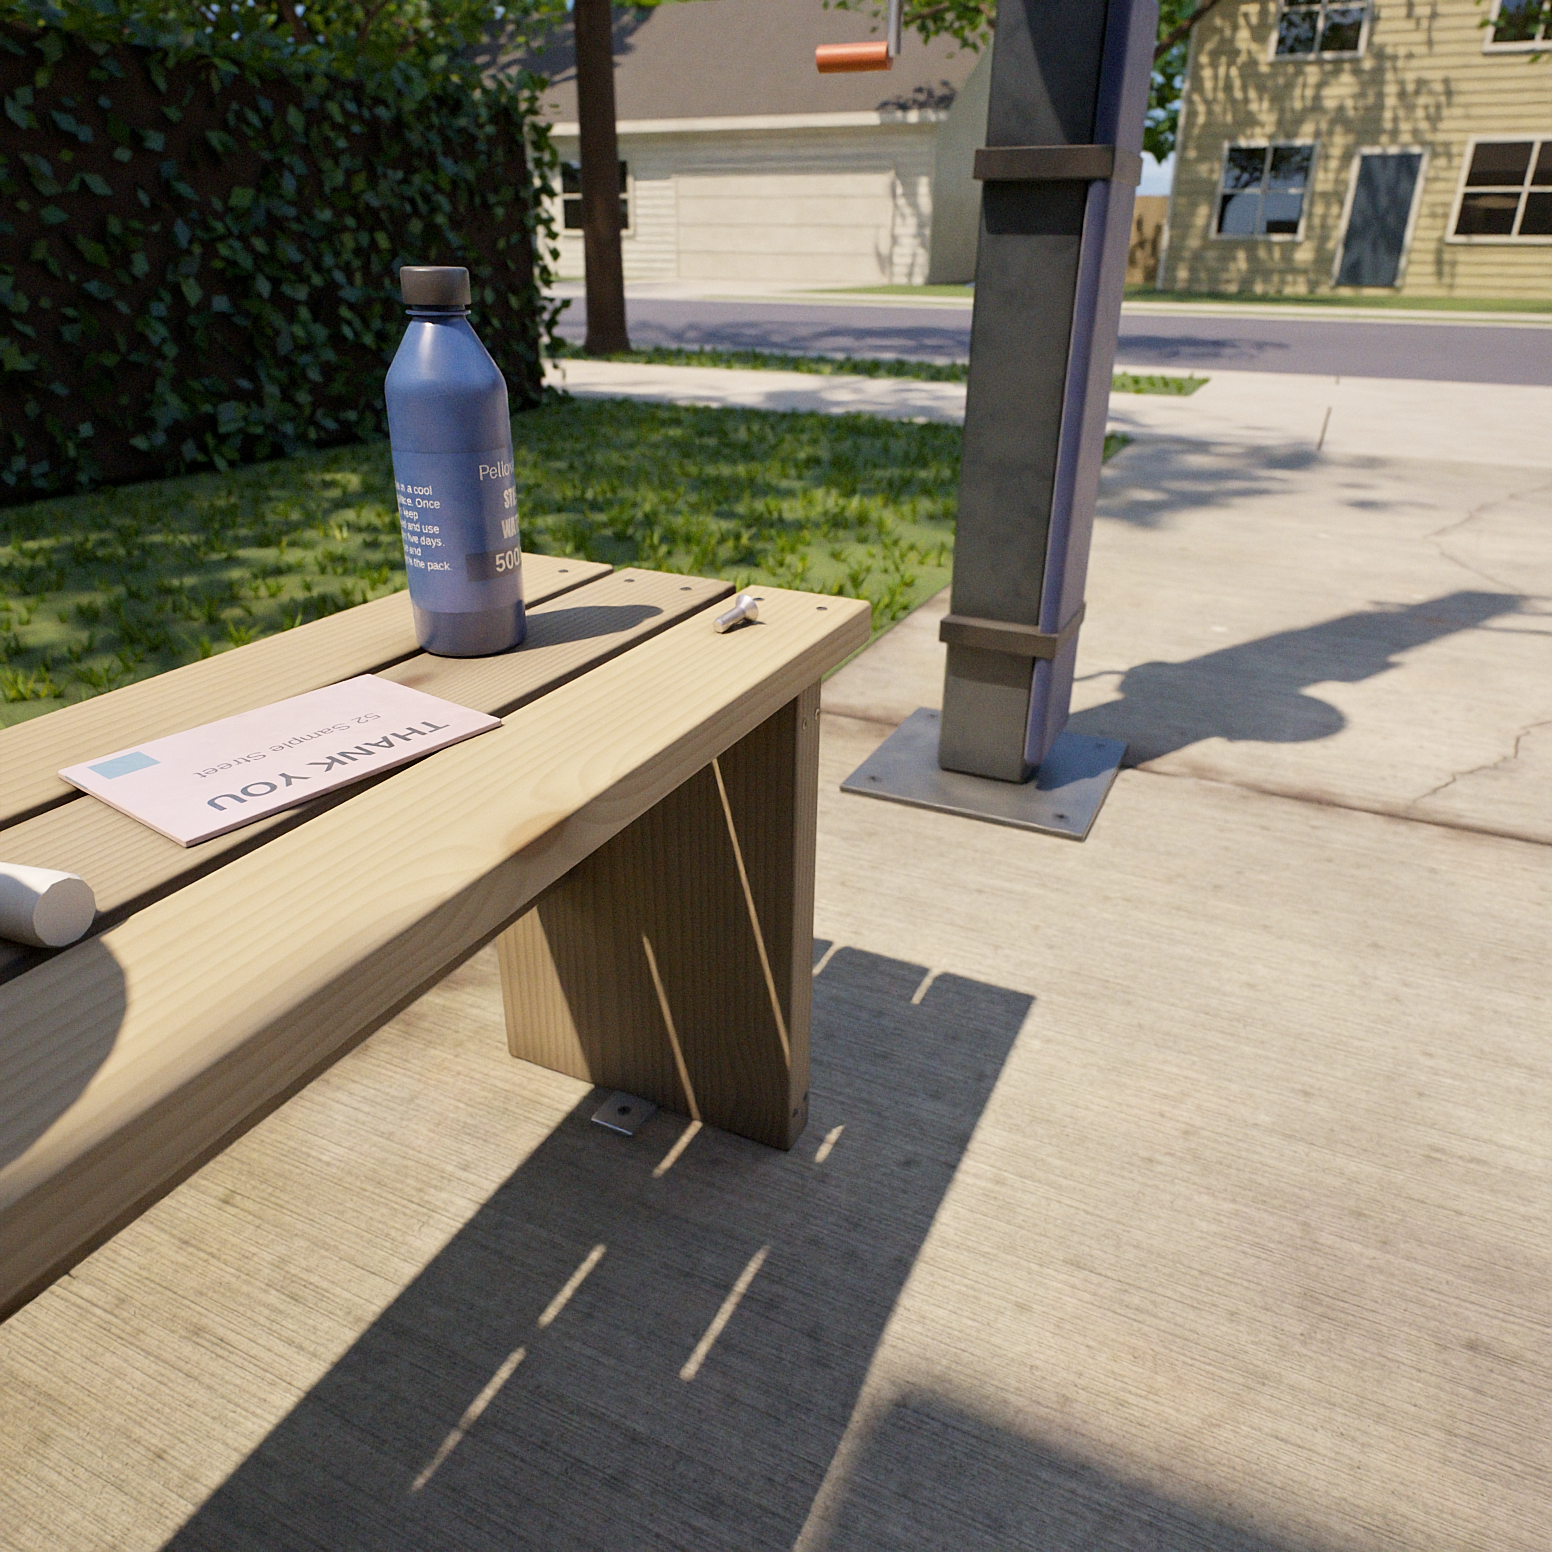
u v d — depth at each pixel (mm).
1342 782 1551
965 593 1432
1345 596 2394
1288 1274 802
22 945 394
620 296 7345
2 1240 290
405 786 512
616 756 545
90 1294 776
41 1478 661
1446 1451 685
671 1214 846
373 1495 654
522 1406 705
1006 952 1166
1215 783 1550
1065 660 1465
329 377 3934
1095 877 1308
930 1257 813
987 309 1295
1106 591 2409
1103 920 1224
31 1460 670
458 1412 701
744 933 837
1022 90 1198
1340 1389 722
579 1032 956
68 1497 651
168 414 3343
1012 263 1265
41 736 559
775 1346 745
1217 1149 914
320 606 2161
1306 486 3522
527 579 831
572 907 904
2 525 2832
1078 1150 911
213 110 3365
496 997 1087
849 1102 959
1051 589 1358
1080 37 1159
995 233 1261
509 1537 633
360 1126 927
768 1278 794
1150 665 1981
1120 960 1156
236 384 3609
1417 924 1224
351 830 473
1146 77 1236
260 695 613
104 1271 794
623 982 910
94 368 3191
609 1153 902
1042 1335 755
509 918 825
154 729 569
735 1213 848
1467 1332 761
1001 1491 660
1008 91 1204
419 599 661
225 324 3534
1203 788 1529
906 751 1600
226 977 378
